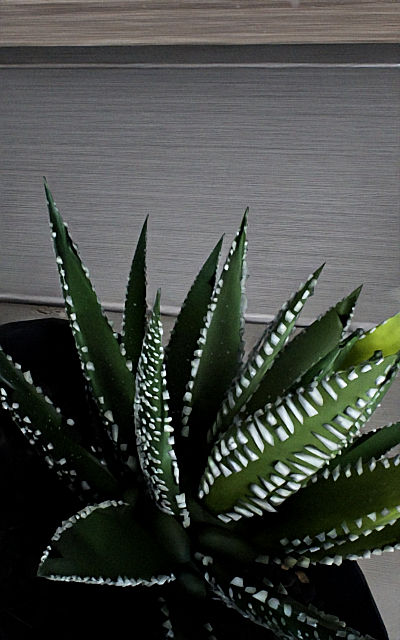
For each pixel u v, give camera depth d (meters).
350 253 0.356
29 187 0.427
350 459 0.179
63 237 0.147
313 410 0.122
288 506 0.145
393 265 0.347
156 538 0.138
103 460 0.147
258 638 0.157
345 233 0.366
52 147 0.452
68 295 0.143
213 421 0.151
